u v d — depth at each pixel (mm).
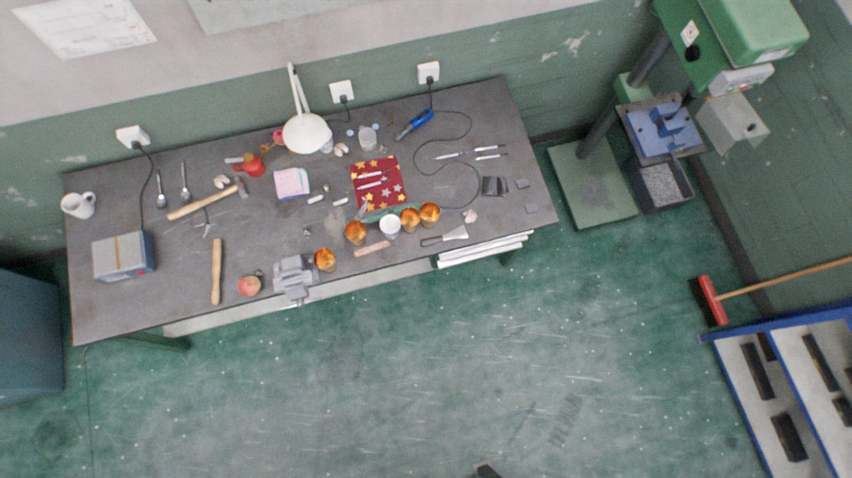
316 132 1589
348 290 2587
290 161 2088
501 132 2156
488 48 2044
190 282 1922
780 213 2496
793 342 2214
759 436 2498
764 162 2514
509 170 2102
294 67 1760
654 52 2068
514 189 2076
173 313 1885
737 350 2625
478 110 2186
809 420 2131
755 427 2510
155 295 1904
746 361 2603
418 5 1708
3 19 1341
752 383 2575
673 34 1844
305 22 1642
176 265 1941
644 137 2161
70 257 1940
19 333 2371
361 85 2049
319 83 1963
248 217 2009
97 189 2028
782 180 2435
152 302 1895
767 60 1597
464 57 2058
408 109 2178
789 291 2563
